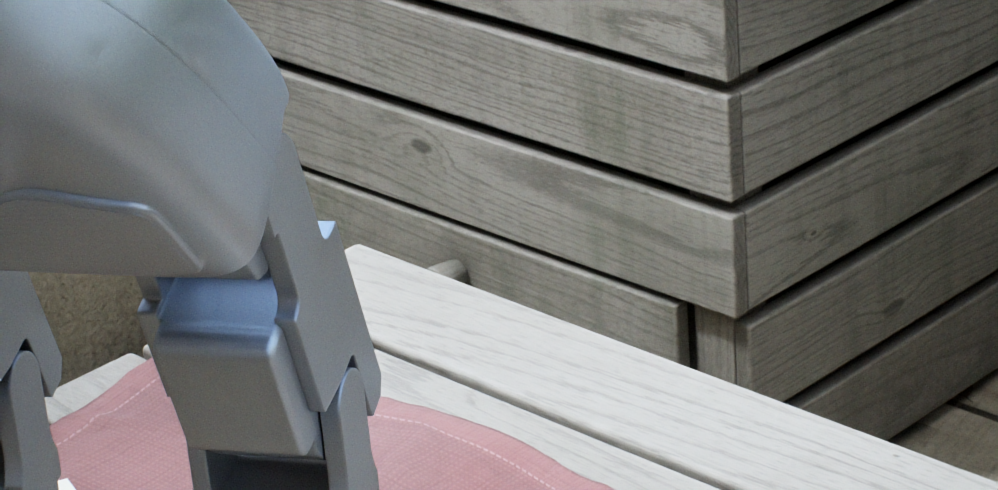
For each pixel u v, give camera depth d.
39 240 0.378
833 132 2.305
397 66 2.469
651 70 2.252
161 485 1.068
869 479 1.036
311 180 2.619
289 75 2.590
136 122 0.356
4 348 0.436
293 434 0.412
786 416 1.086
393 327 1.181
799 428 1.076
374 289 1.216
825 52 2.269
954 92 2.441
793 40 2.233
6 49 0.340
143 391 1.139
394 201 2.550
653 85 2.243
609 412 1.099
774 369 2.329
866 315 2.410
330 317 0.417
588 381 1.124
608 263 2.358
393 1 2.445
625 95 2.270
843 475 1.041
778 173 2.263
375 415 1.104
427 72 2.442
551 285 2.421
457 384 1.130
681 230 2.279
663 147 2.260
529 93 2.354
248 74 0.379
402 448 1.076
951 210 2.468
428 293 1.208
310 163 2.612
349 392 0.425
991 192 2.509
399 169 2.518
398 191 2.531
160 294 0.411
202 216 0.371
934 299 2.484
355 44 2.501
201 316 0.409
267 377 0.404
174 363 0.407
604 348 1.149
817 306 2.352
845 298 2.379
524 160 2.390
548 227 2.398
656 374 1.125
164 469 1.079
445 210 2.491
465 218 2.475
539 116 2.356
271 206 0.393
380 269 1.234
